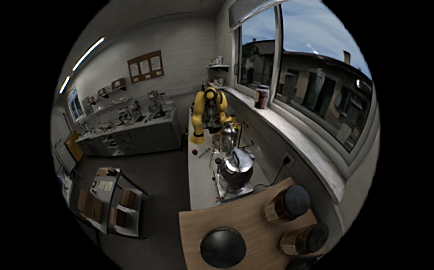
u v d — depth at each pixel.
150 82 1.800
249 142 1.101
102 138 1.488
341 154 0.205
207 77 2.088
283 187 0.351
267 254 0.128
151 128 1.714
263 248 0.155
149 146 1.946
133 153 1.939
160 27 1.136
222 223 0.262
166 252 0.561
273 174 0.706
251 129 1.018
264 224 0.237
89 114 1.420
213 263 0.073
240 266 0.107
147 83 1.789
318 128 0.358
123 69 1.376
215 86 1.471
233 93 1.111
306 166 0.361
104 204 0.398
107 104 1.493
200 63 1.863
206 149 1.099
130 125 1.629
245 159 0.528
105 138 1.606
